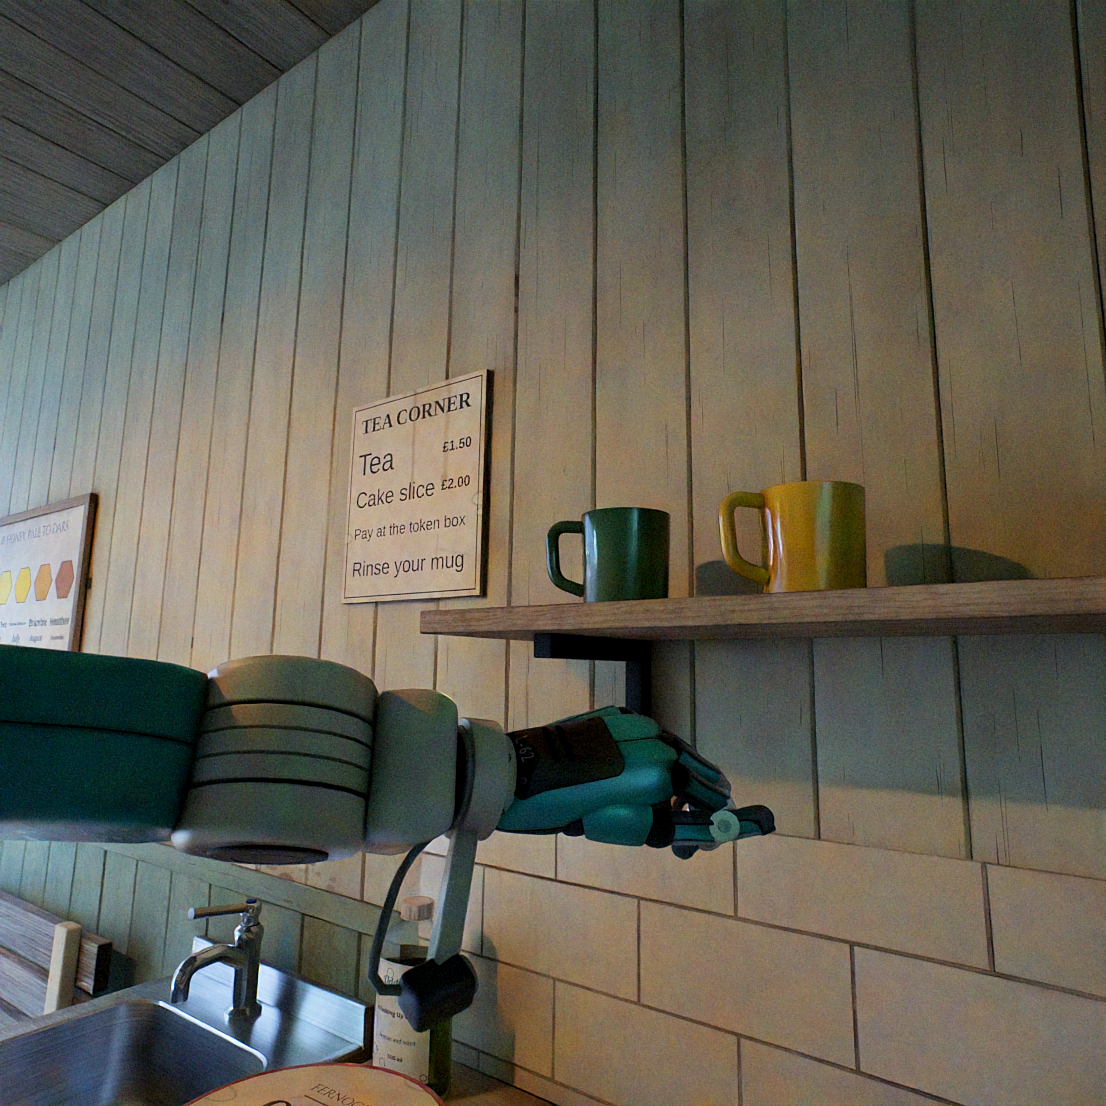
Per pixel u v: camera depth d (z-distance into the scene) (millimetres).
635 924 748
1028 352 626
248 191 1445
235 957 1009
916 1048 593
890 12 739
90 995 1367
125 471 1586
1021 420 622
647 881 747
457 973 219
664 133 880
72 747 212
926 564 649
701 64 863
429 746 253
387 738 255
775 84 803
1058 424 606
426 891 915
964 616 446
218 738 232
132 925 1318
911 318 685
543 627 628
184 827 222
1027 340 627
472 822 258
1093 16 635
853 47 756
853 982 625
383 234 1173
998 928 572
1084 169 622
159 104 1507
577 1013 771
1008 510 618
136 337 1648
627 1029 737
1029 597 427
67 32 1346
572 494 884
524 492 928
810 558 568
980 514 630
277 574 1212
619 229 899
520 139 1023
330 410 1188
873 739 654
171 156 1658
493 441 970
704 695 753
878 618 474
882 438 686
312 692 241
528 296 971
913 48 722
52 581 1703
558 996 787
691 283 830
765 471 748
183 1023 1014
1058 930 551
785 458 738
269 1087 643
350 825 234
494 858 862
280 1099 626
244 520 1289
